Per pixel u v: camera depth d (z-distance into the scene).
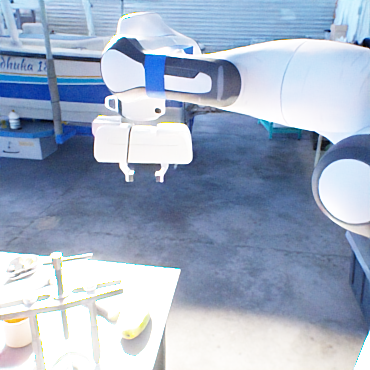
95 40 4.682
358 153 0.389
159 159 0.801
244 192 3.954
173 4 7.366
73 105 3.887
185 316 2.316
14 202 3.640
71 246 2.979
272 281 2.639
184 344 2.123
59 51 3.663
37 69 3.748
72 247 2.967
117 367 0.962
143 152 0.795
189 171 4.453
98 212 3.492
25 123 4.200
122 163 0.813
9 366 0.962
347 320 2.326
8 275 1.245
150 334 1.060
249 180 4.246
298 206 3.689
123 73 0.586
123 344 1.027
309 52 0.465
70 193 3.844
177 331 2.207
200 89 0.523
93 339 0.900
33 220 3.337
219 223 3.353
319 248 3.030
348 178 0.392
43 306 0.799
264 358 2.053
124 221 3.350
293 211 3.592
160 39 0.628
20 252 2.895
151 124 3.930
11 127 3.949
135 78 0.580
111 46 0.593
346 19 6.245
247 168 4.579
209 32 7.479
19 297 0.823
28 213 3.449
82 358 0.963
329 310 2.398
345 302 2.469
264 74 0.490
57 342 1.031
